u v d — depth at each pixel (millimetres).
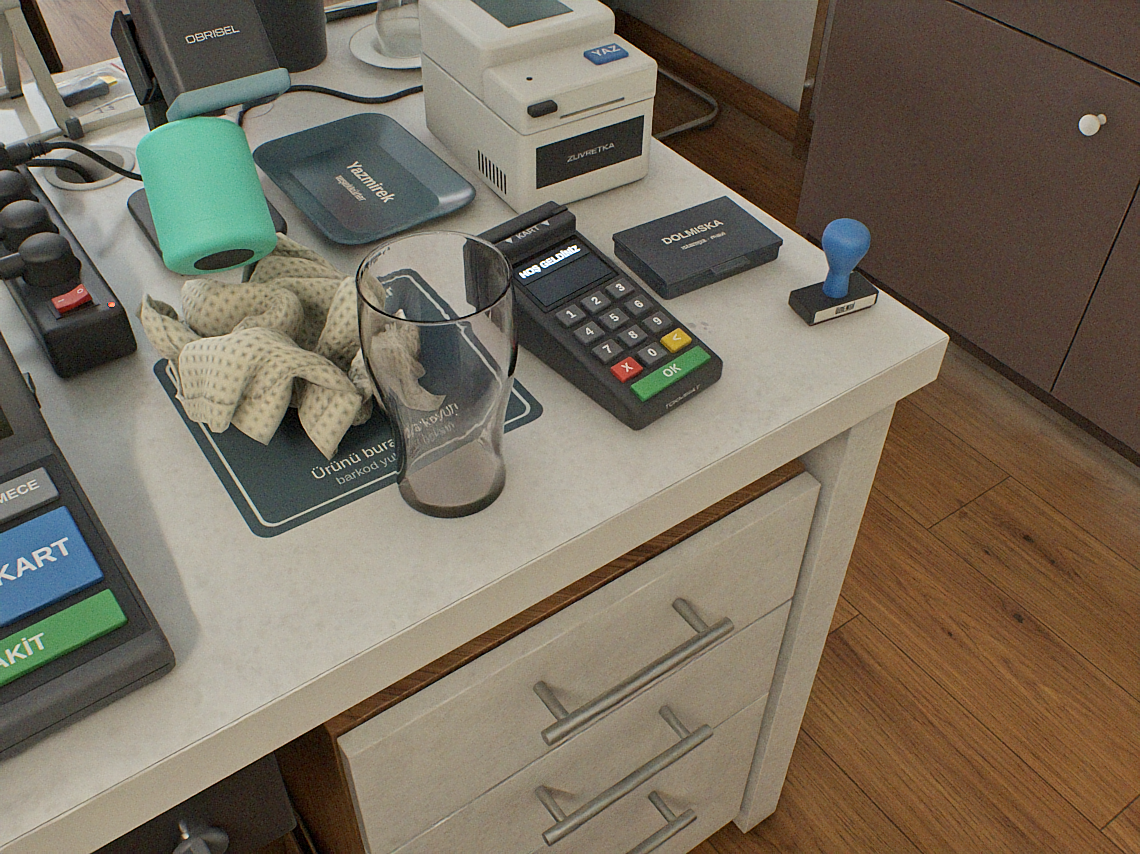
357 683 598
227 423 628
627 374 704
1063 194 1581
